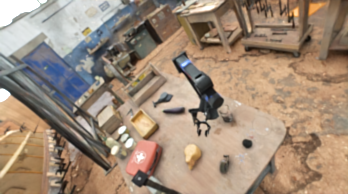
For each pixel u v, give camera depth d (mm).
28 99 1468
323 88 1422
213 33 3087
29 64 3433
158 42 4993
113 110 1533
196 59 3115
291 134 1323
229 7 2353
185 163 888
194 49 3409
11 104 3618
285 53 2015
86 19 3839
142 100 1541
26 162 1960
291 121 1401
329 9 1271
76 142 1852
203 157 858
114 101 3091
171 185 831
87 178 2349
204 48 3222
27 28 3203
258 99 1787
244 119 884
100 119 1483
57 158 2056
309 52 1801
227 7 2330
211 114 695
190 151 858
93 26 4000
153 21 4298
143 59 4604
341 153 1044
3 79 1228
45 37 3436
